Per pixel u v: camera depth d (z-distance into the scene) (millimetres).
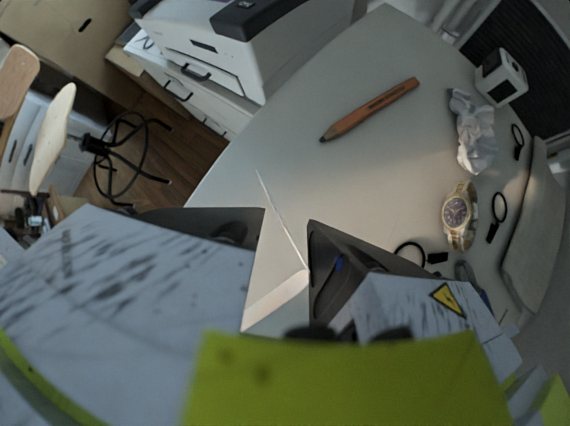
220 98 342
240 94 316
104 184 1046
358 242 70
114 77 738
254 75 229
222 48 196
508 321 162
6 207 953
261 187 199
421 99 186
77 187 1083
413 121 187
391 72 189
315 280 70
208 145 978
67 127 679
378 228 189
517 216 168
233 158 202
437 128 184
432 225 183
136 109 1036
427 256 183
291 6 154
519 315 159
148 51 356
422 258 180
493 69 124
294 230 195
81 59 462
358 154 192
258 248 198
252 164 200
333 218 192
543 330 103
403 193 187
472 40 164
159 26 194
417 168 186
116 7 396
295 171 196
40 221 650
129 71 541
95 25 383
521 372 98
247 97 326
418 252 184
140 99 1037
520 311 158
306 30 216
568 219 125
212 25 152
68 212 780
